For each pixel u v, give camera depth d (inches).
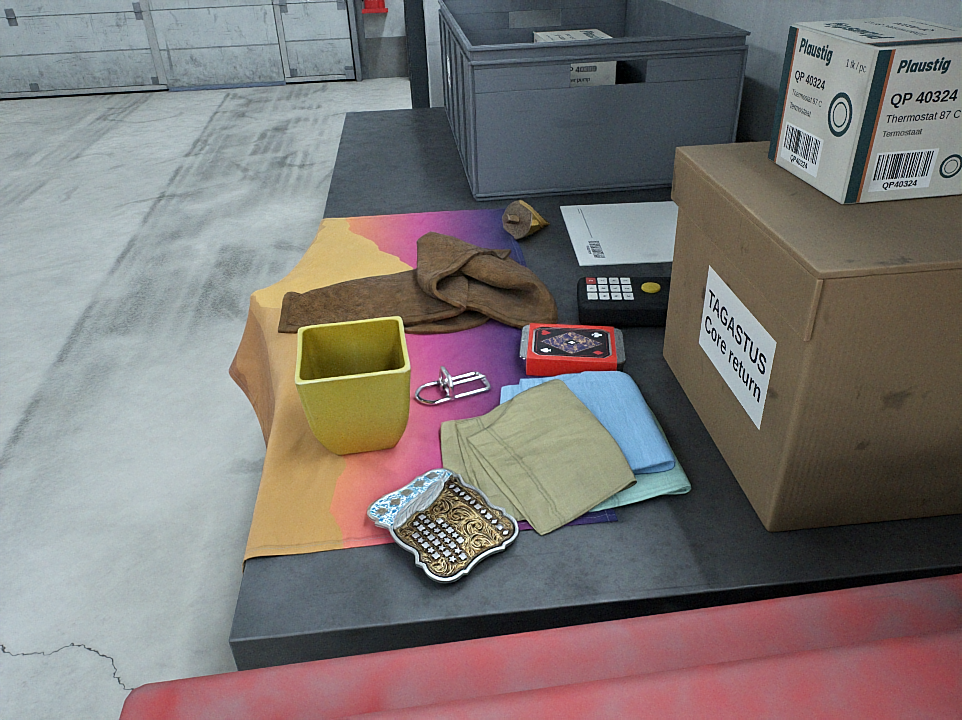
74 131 191.37
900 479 20.55
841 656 11.99
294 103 209.71
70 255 121.98
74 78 224.98
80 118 203.28
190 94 224.68
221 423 80.79
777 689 11.51
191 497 70.79
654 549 20.80
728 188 21.62
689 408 26.38
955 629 12.47
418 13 68.41
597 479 22.09
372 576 20.32
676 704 11.35
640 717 11.20
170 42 222.49
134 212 138.34
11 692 53.68
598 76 56.65
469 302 31.80
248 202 140.85
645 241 38.92
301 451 24.96
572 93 42.38
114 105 215.49
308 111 201.03
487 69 41.19
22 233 131.18
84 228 132.21
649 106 43.26
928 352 18.39
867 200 20.15
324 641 19.04
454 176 49.29
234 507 69.41
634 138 44.13
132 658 55.77
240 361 36.11
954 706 11.17
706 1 58.62
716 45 41.93
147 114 204.55
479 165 43.90
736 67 42.69
